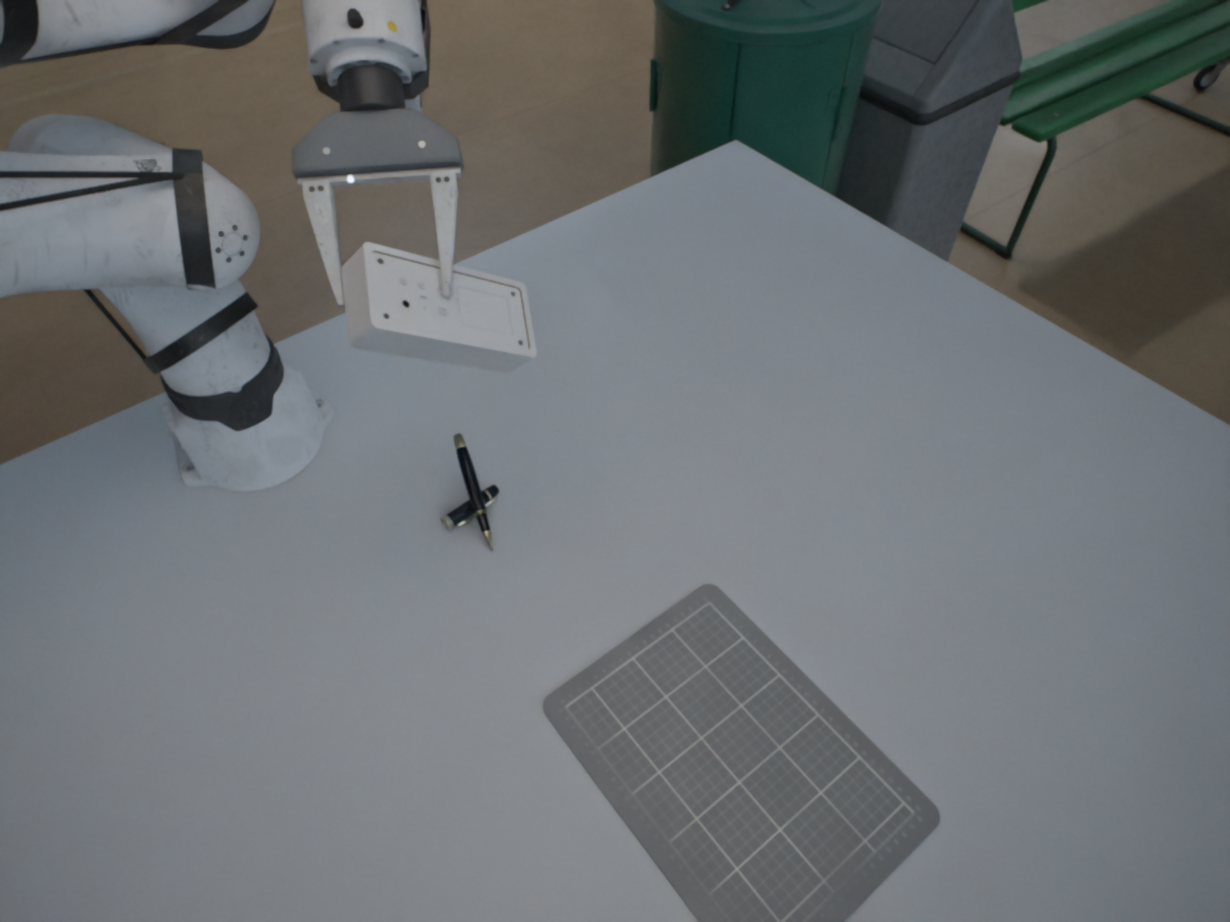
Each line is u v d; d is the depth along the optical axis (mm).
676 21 1559
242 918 652
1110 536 876
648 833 686
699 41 1546
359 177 617
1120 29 2550
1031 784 711
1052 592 833
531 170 2876
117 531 898
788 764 722
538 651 798
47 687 781
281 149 2991
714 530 888
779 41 1492
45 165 614
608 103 3182
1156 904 650
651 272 1182
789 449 961
